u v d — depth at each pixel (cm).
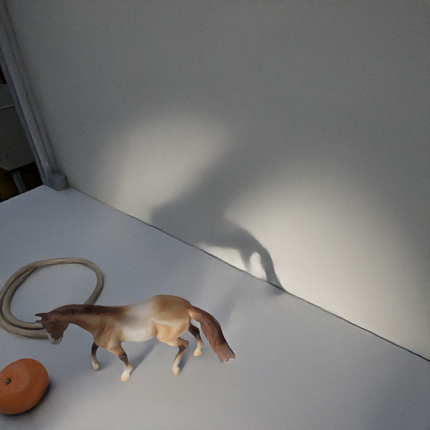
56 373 52.0
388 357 51.0
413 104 36.9
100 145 81.1
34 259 74.9
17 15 78.6
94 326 43.9
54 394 49.3
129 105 67.6
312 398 46.7
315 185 49.1
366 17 36.1
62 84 79.7
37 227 85.3
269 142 50.7
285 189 52.7
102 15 61.0
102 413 46.7
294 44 42.0
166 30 53.5
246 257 65.8
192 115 58.1
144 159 72.5
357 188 45.2
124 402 47.7
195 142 60.5
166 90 59.3
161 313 43.9
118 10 58.0
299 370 50.1
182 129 61.1
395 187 42.1
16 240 81.2
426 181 39.5
